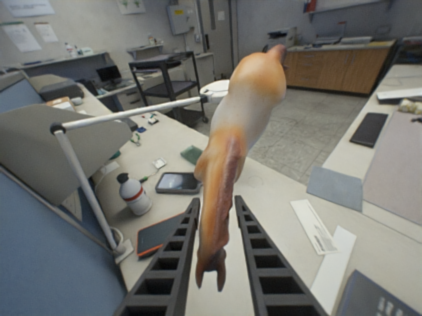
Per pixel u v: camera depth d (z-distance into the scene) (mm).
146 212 545
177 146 850
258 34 3739
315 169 588
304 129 2049
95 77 2516
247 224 83
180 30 3015
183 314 58
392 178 510
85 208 531
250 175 611
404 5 2138
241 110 125
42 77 899
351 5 2322
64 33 2131
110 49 2514
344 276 342
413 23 1952
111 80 2606
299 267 365
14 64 1835
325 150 1683
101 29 2360
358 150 634
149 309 53
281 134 2034
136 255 438
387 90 1019
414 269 335
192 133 939
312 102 2641
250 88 122
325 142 1786
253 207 502
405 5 2133
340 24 2667
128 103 2377
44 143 311
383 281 327
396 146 617
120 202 597
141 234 453
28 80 850
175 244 77
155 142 917
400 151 594
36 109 287
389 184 495
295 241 409
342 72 2513
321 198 493
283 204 495
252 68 126
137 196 494
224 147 118
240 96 125
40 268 233
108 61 2552
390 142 639
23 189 303
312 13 2848
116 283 418
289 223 447
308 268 362
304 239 410
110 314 318
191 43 3377
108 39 2454
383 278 331
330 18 2721
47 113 298
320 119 2185
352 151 634
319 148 1721
